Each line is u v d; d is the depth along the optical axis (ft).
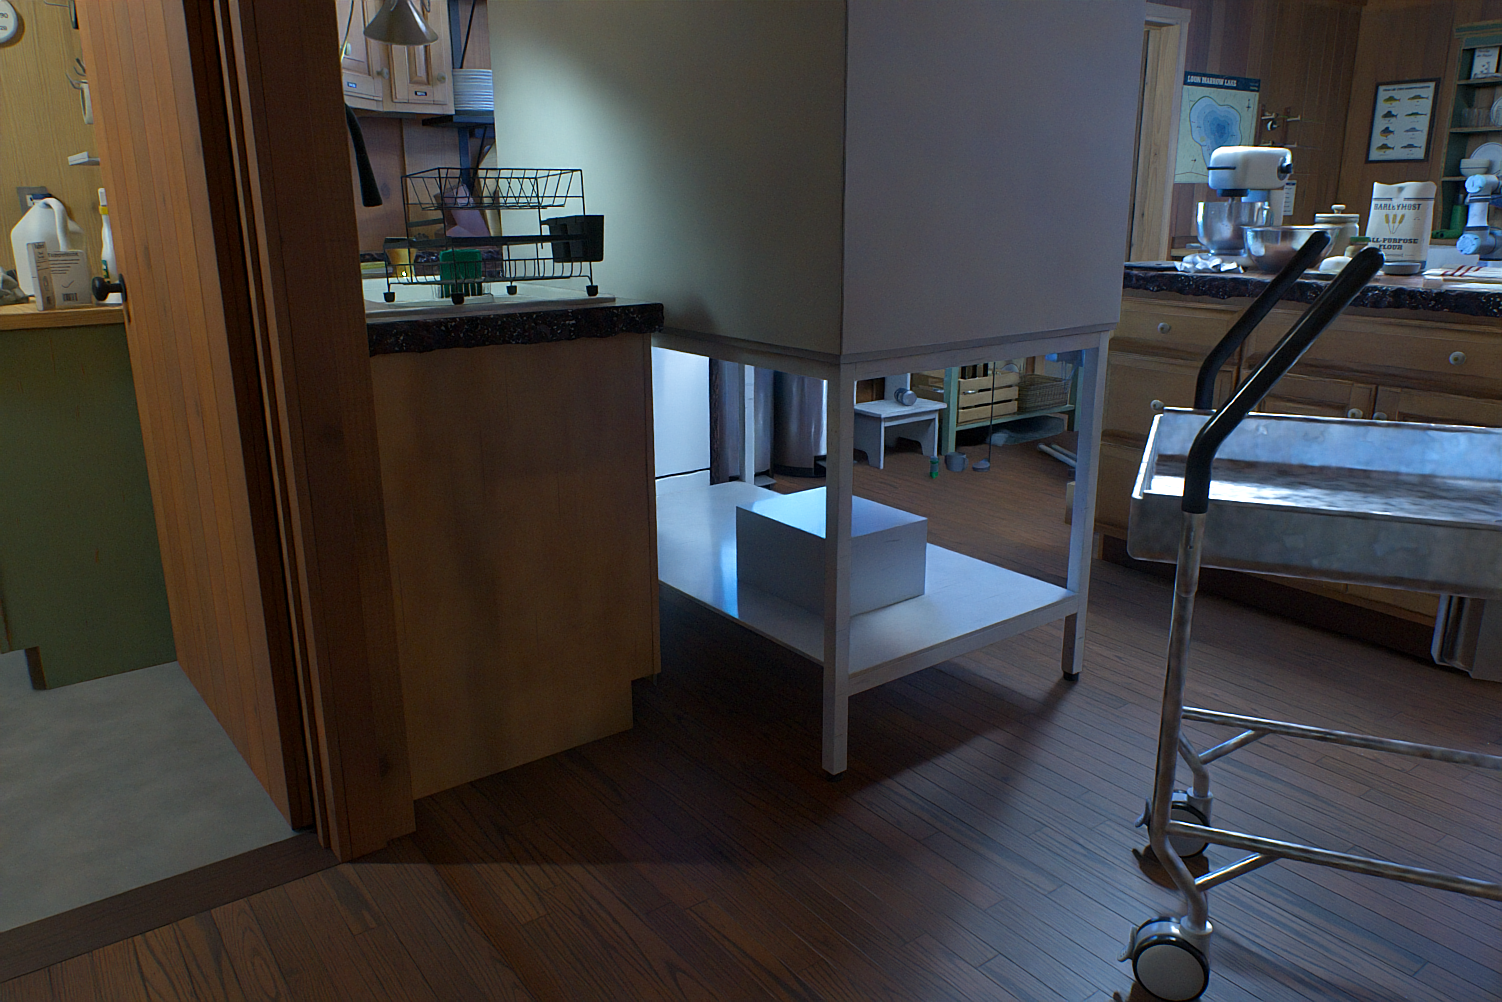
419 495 6.562
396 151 11.872
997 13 6.516
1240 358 9.650
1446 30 21.827
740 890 6.047
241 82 5.271
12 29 9.587
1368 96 23.185
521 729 7.339
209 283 5.900
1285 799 6.934
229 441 6.158
